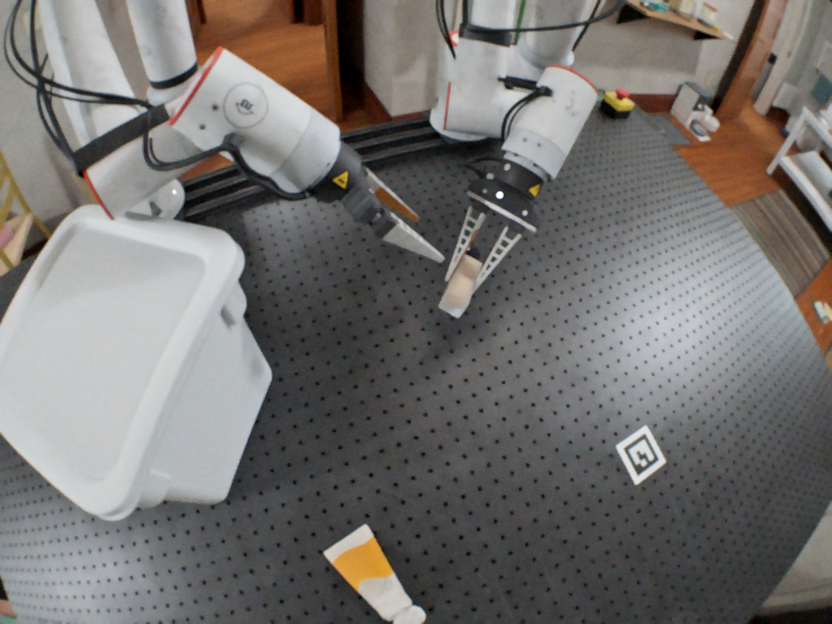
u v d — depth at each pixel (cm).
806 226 205.2
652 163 90.0
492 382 58.8
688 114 233.8
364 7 163.1
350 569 43.0
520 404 57.2
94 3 25.3
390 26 145.4
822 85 216.4
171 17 41.7
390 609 37.8
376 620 41.4
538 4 54.5
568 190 80.9
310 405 55.8
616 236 75.1
